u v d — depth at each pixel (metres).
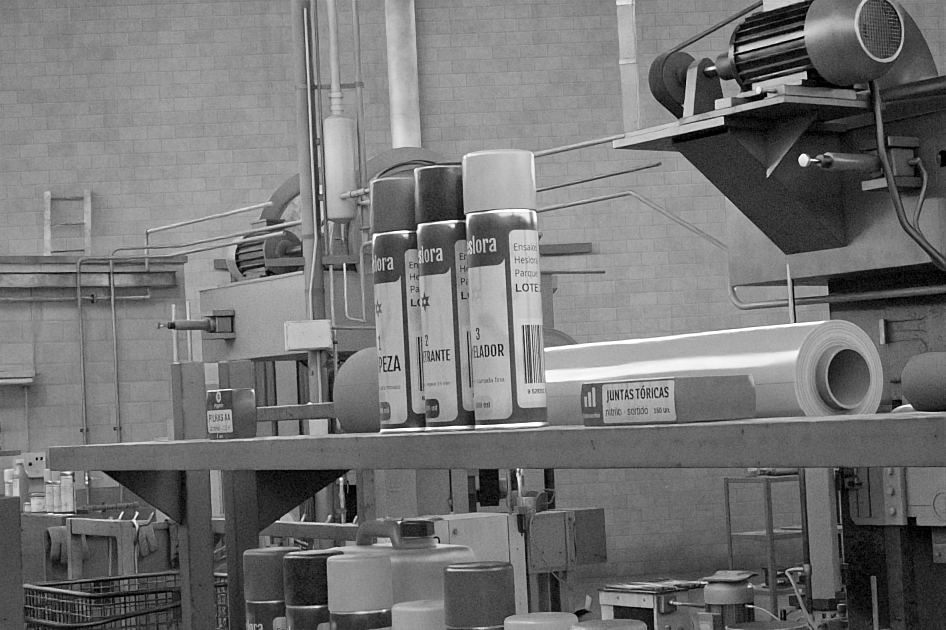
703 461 1.344
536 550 12.701
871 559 8.156
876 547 8.133
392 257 1.833
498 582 1.735
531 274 1.695
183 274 13.958
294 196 13.898
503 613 1.735
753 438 1.298
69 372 13.468
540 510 13.038
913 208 7.457
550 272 12.799
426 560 2.385
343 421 2.521
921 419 1.167
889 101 8.248
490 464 1.577
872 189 7.401
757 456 1.295
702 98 7.767
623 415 1.494
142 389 13.738
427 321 1.768
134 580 6.218
